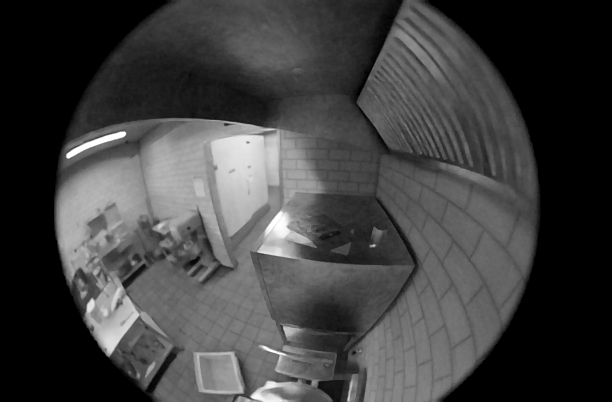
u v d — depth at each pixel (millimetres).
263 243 676
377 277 529
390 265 494
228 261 2298
